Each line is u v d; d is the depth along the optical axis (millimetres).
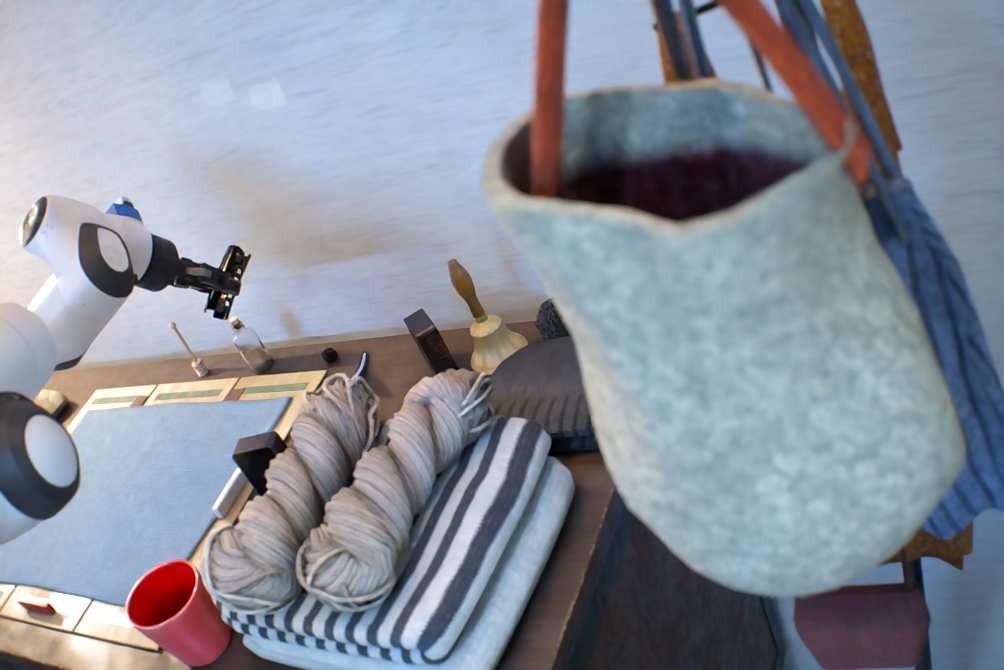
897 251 628
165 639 1066
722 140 559
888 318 511
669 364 506
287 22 1278
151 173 1547
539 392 1228
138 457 1528
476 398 1057
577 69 1197
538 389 1233
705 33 1110
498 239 1414
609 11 1132
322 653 988
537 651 964
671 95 541
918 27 1012
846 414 500
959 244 1172
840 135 452
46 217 1143
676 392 512
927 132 1092
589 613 1038
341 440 1086
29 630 1291
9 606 1347
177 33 1344
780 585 589
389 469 993
